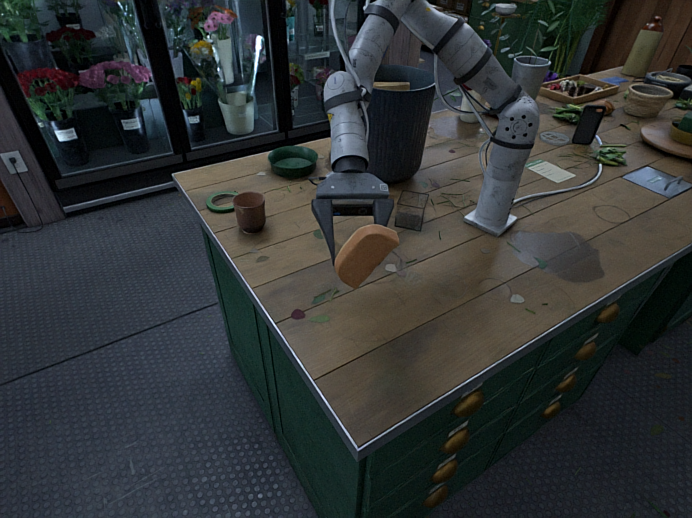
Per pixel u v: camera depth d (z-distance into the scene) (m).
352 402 0.784
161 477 1.547
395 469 0.953
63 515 1.450
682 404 1.843
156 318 2.119
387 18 0.896
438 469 1.149
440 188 1.394
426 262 1.100
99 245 2.547
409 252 1.130
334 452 1.019
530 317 0.962
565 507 1.511
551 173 1.491
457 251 1.139
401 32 3.342
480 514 1.484
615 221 1.272
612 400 1.846
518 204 1.331
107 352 1.961
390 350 0.878
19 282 2.288
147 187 2.917
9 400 1.767
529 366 1.085
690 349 2.076
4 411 1.730
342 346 0.883
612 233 1.224
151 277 2.346
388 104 1.198
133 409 1.748
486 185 1.156
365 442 0.727
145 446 1.632
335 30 0.848
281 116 3.122
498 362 0.865
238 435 1.674
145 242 2.582
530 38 4.693
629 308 1.310
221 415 1.736
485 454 1.357
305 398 1.084
